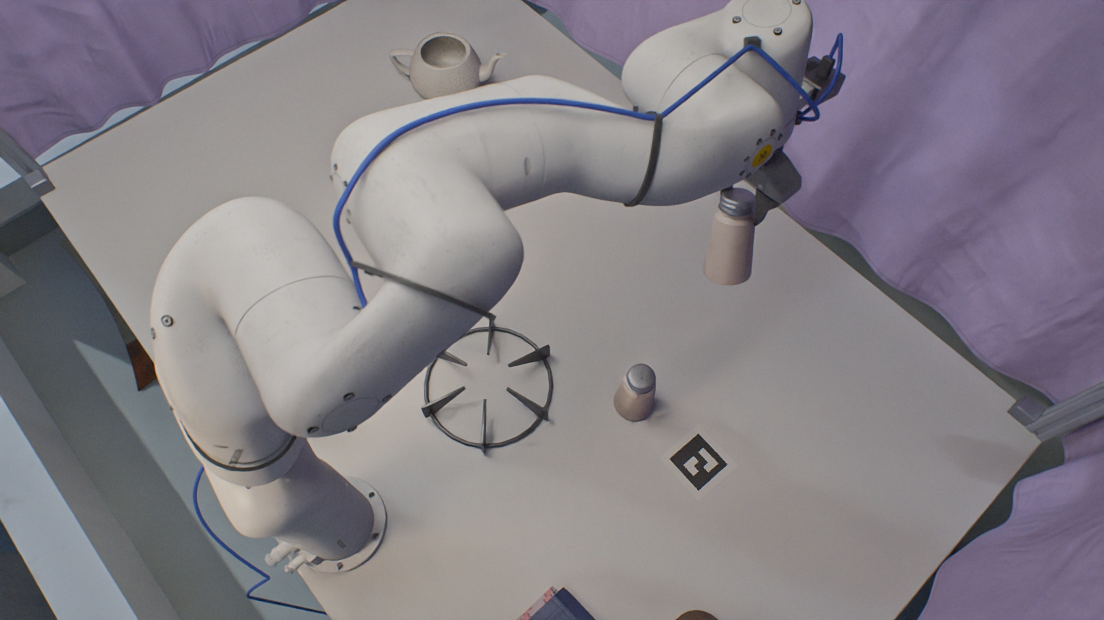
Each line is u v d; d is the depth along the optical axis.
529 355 1.003
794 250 1.133
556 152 0.466
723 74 0.526
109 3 1.113
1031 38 0.724
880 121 0.927
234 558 1.685
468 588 0.902
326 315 0.428
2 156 1.107
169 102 1.259
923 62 0.834
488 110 0.445
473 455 0.979
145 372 1.865
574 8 1.277
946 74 0.830
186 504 1.740
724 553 0.924
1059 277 0.867
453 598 0.896
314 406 0.414
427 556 0.919
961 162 0.872
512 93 0.459
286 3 1.304
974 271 0.982
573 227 1.148
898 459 0.982
